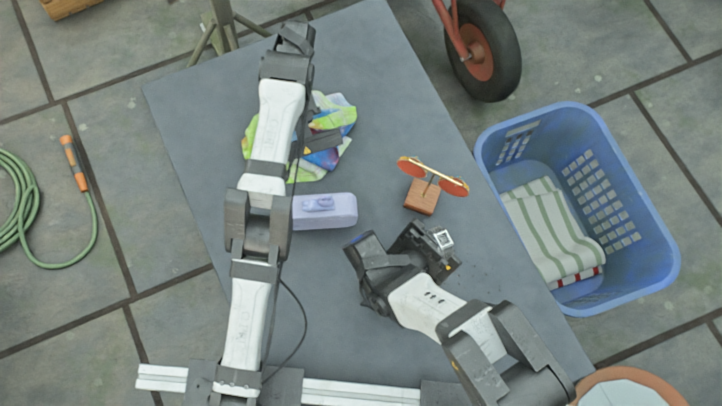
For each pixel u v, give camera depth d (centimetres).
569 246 191.2
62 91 210.7
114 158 203.4
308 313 111.8
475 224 116.7
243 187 83.1
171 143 122.0
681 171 201.1
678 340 185.4
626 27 217.0
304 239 116.0
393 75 126.2
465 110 208.0
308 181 119.4
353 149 121.4
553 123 185.0
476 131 205.7
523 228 193.7
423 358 109.4
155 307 188.7
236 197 82.2
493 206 117.8
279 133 86.2
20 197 197.1
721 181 200.0
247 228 87.1
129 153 203.9
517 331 65.8
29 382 182.5
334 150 120.4
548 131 188.5
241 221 84.0
